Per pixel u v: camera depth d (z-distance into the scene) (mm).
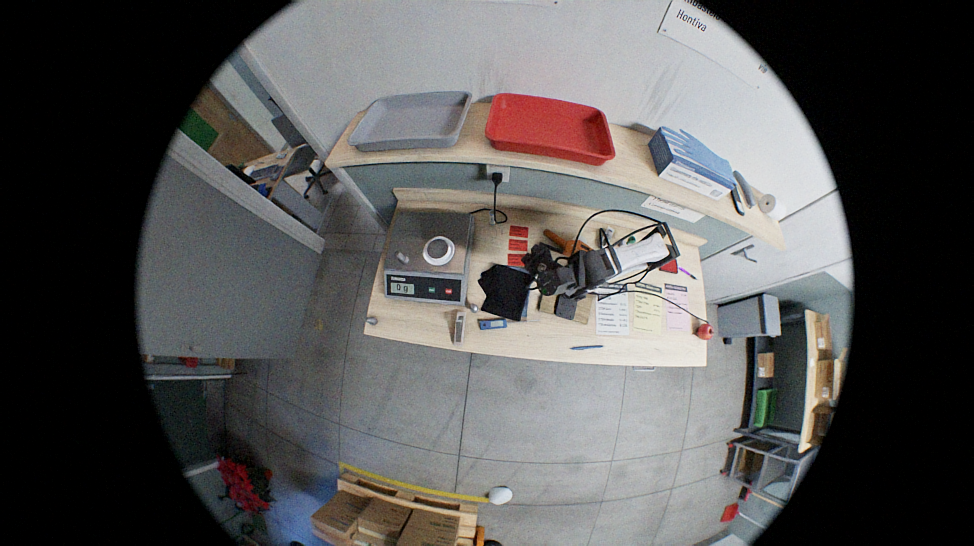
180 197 458
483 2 208
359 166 701
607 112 418
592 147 415
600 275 452
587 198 779
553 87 386
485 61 340
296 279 1545
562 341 778
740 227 399
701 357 755
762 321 1153
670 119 372
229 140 1339
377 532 947
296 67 275
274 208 1191
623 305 806
